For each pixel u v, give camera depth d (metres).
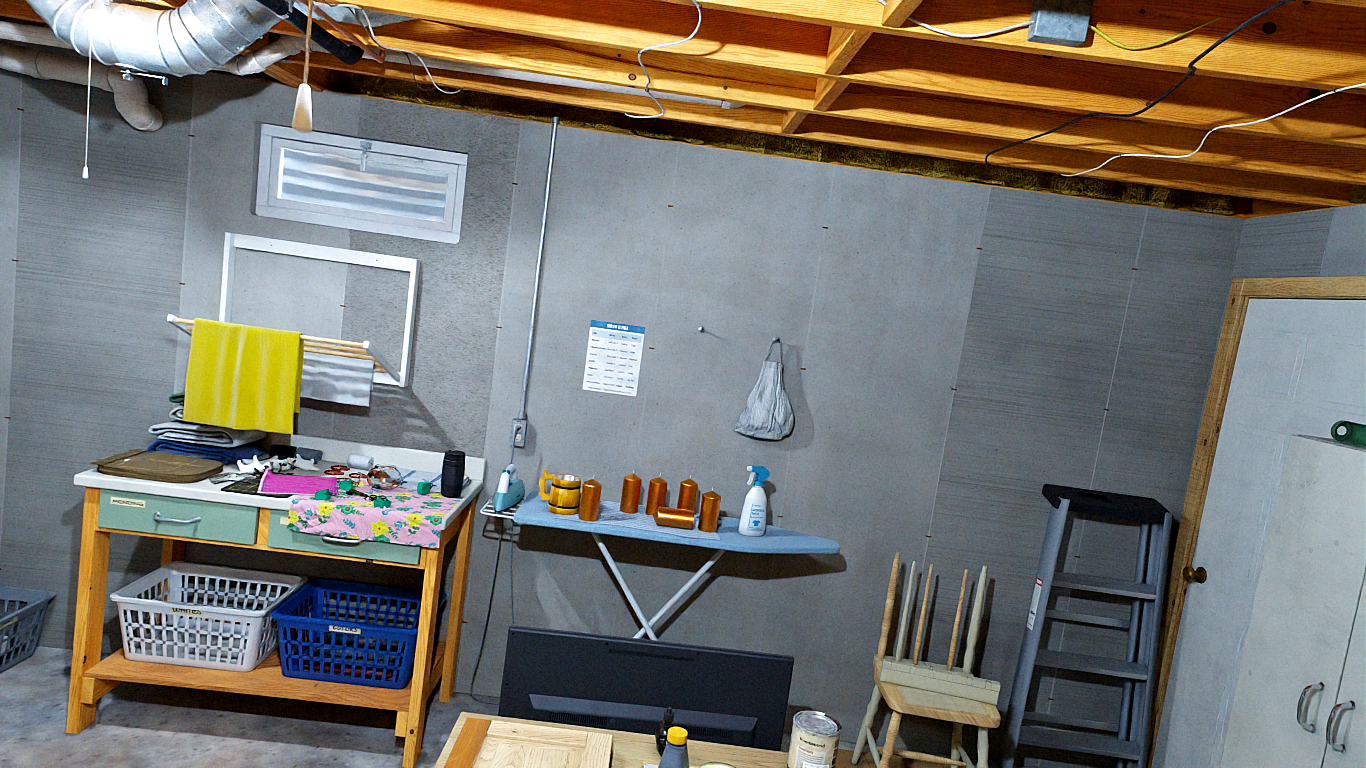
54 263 3.378
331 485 3.103
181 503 2.895
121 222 3.362
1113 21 1.732
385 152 3.384
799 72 2.138
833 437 3.487
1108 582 3.429
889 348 3.446
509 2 2.104
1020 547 3.548
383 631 3.063
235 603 3.405
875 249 3.400
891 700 3.046
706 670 2.855
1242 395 3.286
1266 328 3.210
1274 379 3.126
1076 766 3.660
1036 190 3.461
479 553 3.530
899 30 1.733
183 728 3.106
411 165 3.391
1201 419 3.482
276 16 2.305
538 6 2.106
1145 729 3.425
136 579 3.528
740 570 3.548
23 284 3.387
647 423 3.473
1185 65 1.743
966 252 3.405
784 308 3.424
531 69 2.515
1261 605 2.442
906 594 3.567
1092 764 3.659
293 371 3.002
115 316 3.404
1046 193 3.401
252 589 3.538
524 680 2.828
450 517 2.966
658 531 3.100
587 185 3.361
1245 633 3.112
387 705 3.009
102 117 3.316
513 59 2.510
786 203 3.376
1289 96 2.149
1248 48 1.741
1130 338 3.451
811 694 3.614
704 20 2.113
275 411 3.023
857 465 3.501
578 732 1.951
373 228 3.417
